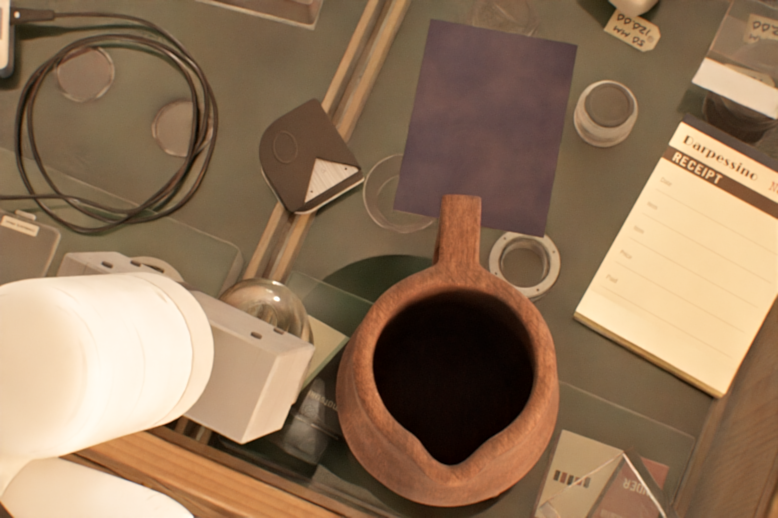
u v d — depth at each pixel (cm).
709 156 102.6
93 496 65.3
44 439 64.2
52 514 64.6
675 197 102.0
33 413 64.0
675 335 99.9
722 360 99.6
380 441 84.7
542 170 103.4
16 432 64.3
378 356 97.3
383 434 81.9
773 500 98.7
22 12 104.2
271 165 101.3
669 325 100.1
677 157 102.6
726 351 99.7
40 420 64.0
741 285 100.7
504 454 82.1
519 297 84.0
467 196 85.9
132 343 66.8
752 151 102.9
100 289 67.8
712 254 101.1
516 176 103.3
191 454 99.3
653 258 101.1
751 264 101.0
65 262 79.6
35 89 104.5
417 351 99.7
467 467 81.2
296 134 101.7
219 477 98.9
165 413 73.3
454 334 99.2
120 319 66.7
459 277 84.3
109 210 101.7
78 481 66.1
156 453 99.3
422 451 81.5
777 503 98.5
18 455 65.0
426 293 85.6
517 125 104.1
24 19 104.1
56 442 64.3
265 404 78.3
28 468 66.3
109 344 64.7
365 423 85.2
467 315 96.3
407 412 98.9
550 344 83.3
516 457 86.3
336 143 101.6
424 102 104.5
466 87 104.7
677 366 99.0
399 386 99.3
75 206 102.7
